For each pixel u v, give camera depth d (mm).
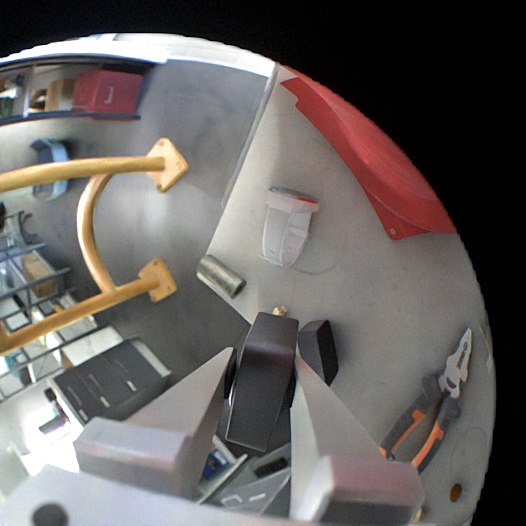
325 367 220
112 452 55
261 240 243
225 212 255
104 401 1784
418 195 51
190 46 364
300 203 150
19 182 739
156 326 1896
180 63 537
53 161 1454
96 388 1820
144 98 848
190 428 66
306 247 208
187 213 1188
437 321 125
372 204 126
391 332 175
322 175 149
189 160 980
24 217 2700
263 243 192
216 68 475
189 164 995
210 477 1949
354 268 179
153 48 429
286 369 96
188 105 752
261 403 110
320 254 200
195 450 68
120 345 2033
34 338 1237
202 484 2096
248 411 116
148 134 1017
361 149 68
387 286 159
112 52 425
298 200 149
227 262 292
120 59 521
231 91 564
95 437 59
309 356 222
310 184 165
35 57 334
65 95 843
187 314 1594
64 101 882
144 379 1923
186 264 1390
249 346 103
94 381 1806
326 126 77
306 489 54
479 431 88
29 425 2194
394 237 126
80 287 2496
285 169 173
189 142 909
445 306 110
